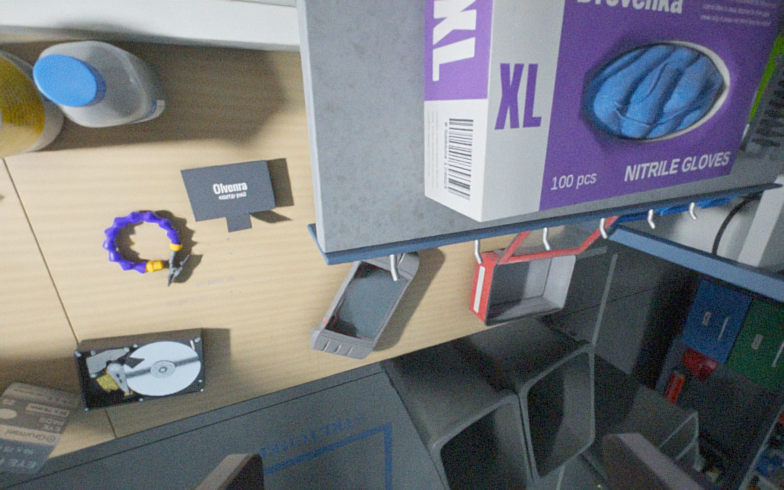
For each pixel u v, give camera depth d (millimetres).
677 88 208
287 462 1802
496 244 729
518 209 190
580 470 3315
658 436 1525
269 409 1650
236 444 1639
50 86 256
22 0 311
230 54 436
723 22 208
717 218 1568
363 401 1879
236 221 480
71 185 415
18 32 345
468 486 1173
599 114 193
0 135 291
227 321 548
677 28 194
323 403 1771
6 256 412
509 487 1138
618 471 74
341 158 207
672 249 668
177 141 443
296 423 1743
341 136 202
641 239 720
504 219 276
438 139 207
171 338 500
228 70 441
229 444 1624
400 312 684
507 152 175
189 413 573
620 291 2562
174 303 507
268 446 1719
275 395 1638
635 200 337
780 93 342
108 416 524
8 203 397
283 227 535
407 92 210
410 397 1024
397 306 676
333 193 212
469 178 184
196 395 568
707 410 2920
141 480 1502
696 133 233
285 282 566
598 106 190
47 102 355
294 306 587
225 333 553
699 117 230
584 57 174
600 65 180
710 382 2870
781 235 580
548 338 1050
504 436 1126
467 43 166
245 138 474
